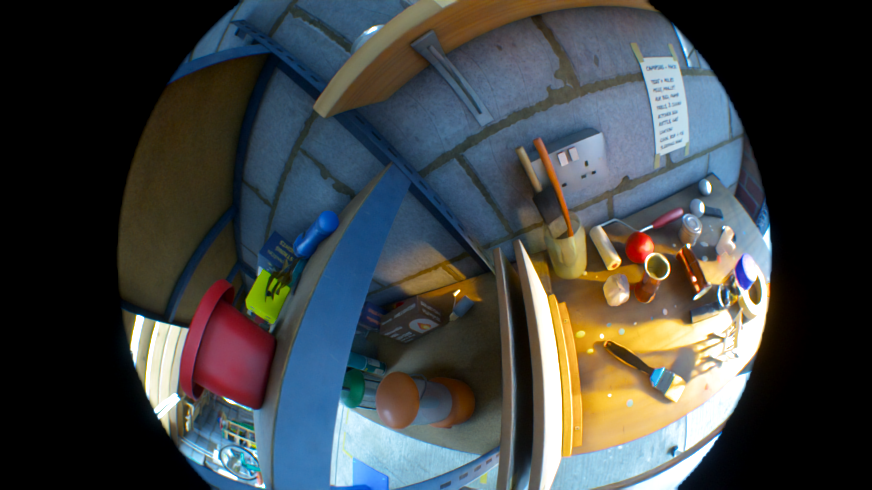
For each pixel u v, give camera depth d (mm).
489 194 328
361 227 169
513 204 339
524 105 198
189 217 135
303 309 103
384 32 56
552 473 77
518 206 341
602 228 334
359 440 1257
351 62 72
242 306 1096
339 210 377
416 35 68
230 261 513
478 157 276
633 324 200
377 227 187
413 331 478
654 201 248
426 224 397
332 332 112
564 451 125
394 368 492
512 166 280
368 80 101
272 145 236
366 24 100
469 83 184
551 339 200
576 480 309
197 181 121
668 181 195
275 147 241
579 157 212
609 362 199
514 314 179
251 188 310
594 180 234
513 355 141
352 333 125
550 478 69
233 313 98
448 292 544
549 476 68
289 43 83
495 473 599
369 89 121
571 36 85
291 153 259
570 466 405
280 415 55
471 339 408
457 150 270
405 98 206
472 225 390
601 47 77
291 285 308
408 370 458
